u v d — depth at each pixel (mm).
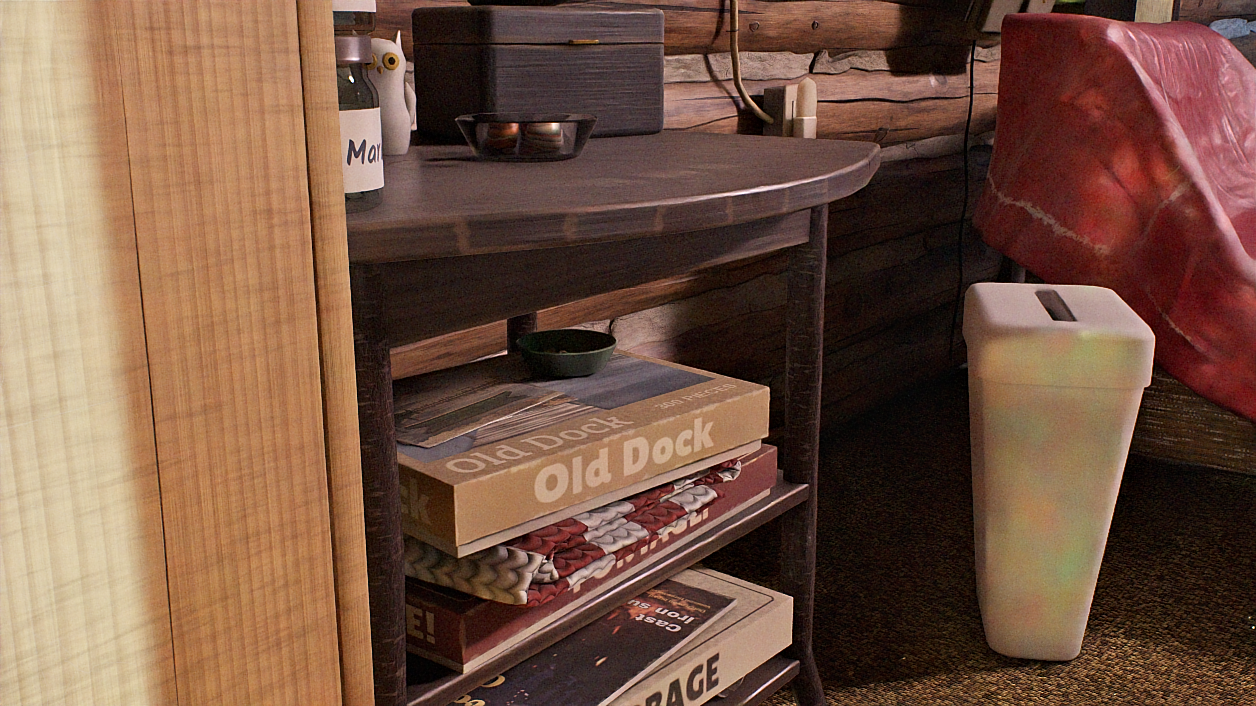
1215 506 1959
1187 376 1769
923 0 2247
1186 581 1692
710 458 905
